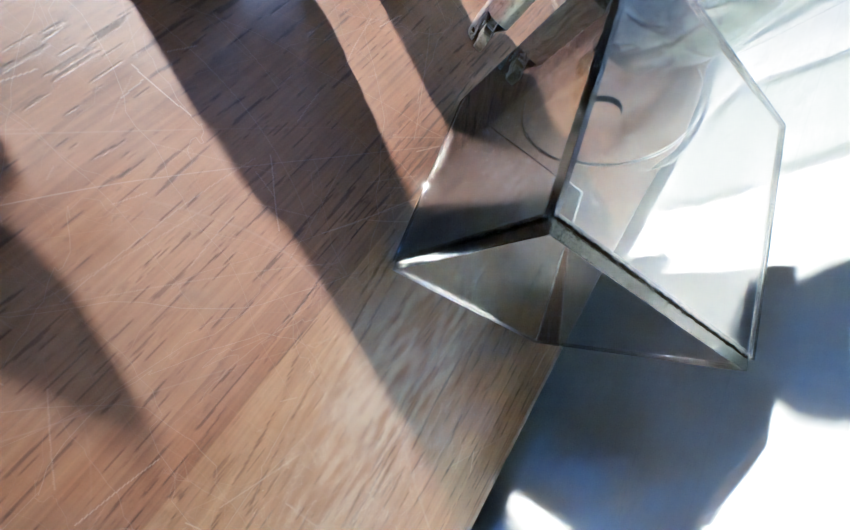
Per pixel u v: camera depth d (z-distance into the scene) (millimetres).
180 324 99
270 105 113
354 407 119
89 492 88
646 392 137
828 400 99
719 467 106
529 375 155
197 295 101
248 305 107
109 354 92
